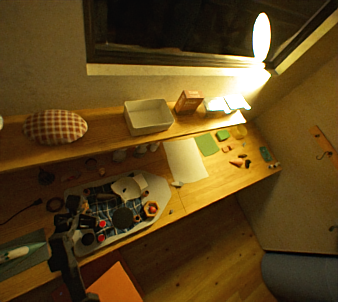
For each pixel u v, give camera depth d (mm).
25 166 577
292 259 1851
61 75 565
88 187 1000
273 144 1822
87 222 669
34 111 653
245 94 1254
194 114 985
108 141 723
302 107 1528
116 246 953
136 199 1070
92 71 617
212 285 1817
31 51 469
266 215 2073
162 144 1359
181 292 1687
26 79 532
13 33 419
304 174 1624
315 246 1669
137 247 1717
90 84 642
